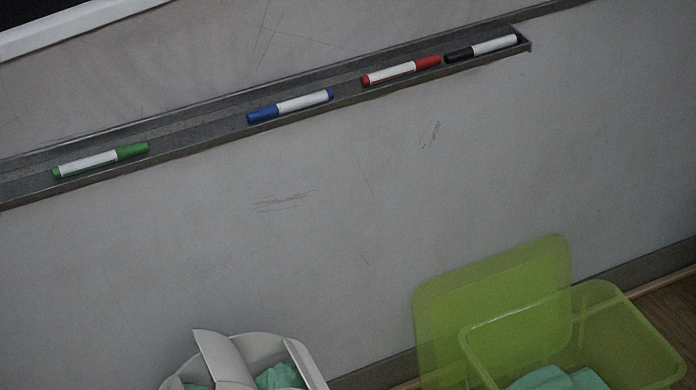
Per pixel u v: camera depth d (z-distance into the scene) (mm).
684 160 2179
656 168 2150
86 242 1590
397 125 1742
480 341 2212
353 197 1796
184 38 1440
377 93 1565
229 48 1483
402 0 1574
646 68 1948
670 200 2243
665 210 2256
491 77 1776
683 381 2179
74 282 1625
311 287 1883
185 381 1783
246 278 1793
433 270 2014
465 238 2001
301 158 1688
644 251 2314
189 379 1784
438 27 1638
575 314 2305
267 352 1828
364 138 1725
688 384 2173
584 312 2309
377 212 1845
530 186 1997
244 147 1621
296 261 1825
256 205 1704
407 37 1621
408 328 2087
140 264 1665
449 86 1744
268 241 1765
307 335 1957
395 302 2019
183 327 1794
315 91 1580
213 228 1691
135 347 1770
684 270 2403
